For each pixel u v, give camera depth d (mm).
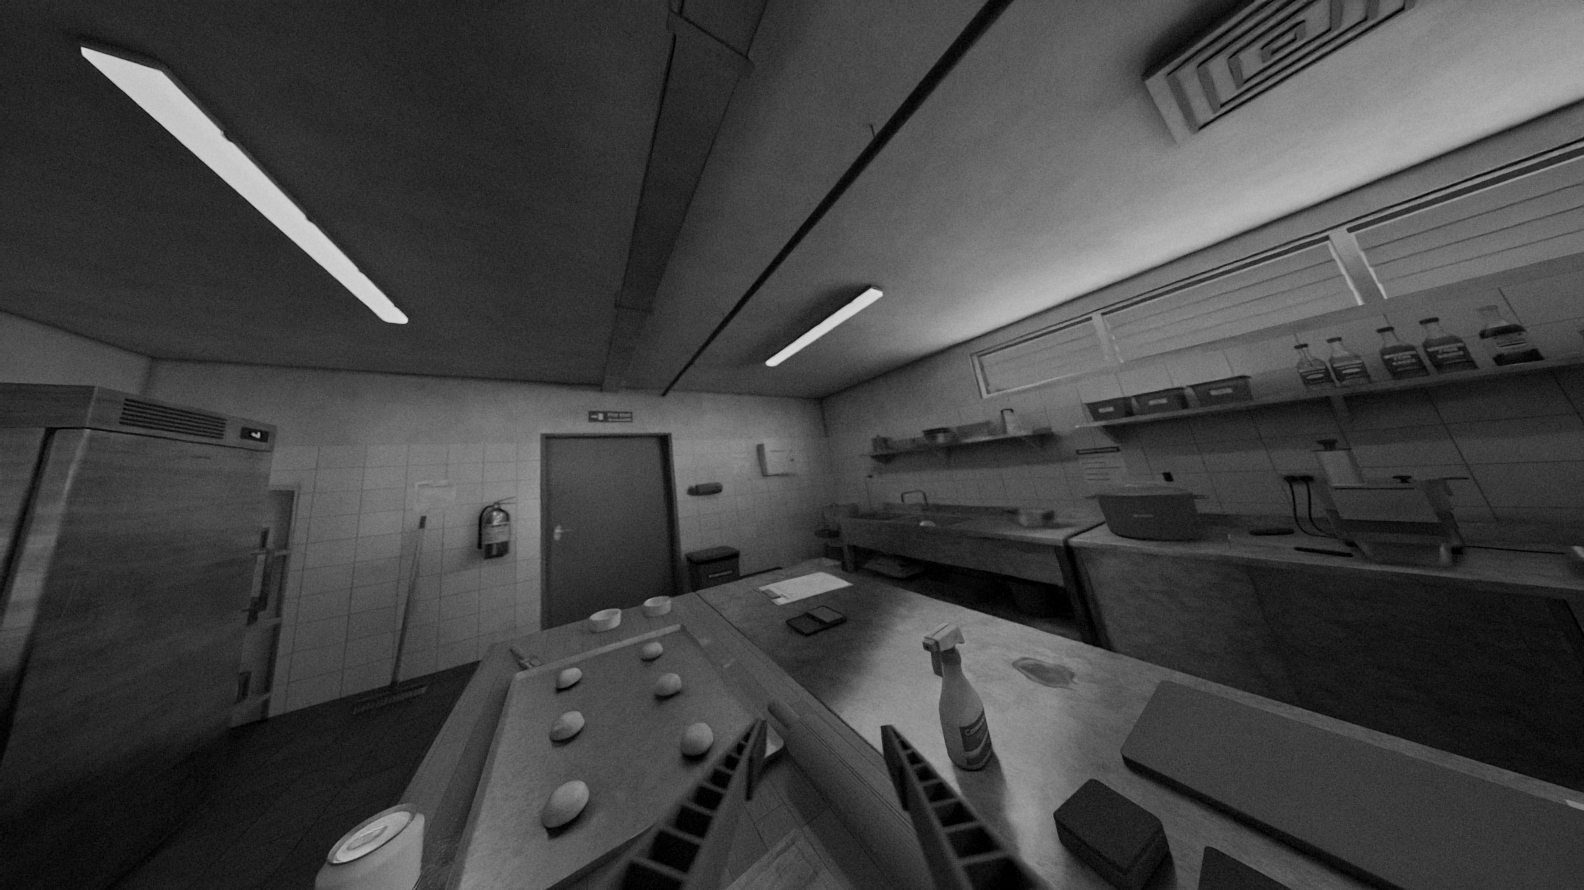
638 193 1117
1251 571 1239
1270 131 1085
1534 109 1086
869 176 1126
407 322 1779
